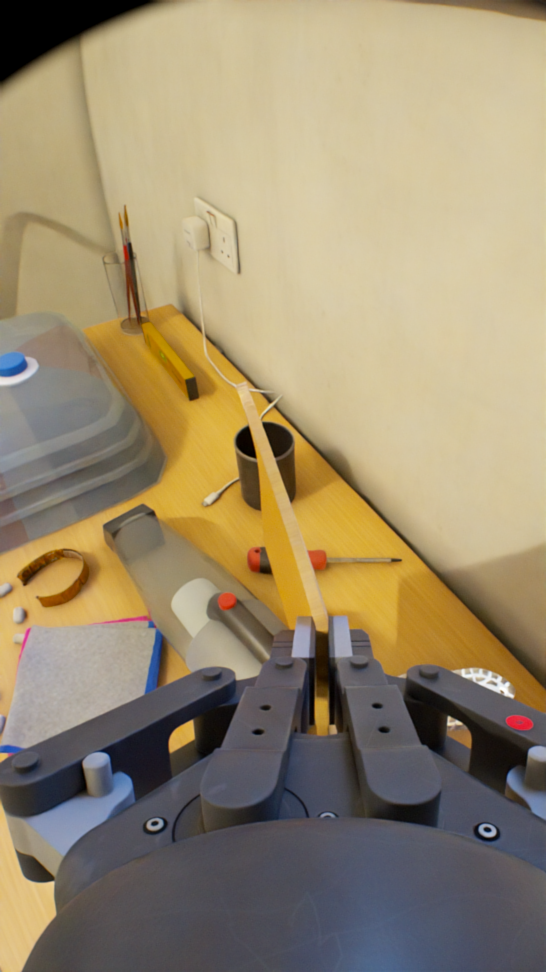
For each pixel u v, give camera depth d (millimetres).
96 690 539
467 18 316
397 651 607
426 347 534
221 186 728
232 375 928
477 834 79
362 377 657
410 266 499
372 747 93
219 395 889
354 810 84
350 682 128
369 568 680
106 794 95
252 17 489
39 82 947
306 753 101
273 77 519
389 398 629
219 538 694
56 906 67
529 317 415
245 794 76
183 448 799
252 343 887
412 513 703
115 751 101
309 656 145
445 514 640
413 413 603
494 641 625
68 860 72
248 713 104
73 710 523
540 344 419
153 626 592
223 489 745
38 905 419
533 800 96
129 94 841
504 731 109
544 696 584
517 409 472
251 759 85
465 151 385
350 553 693
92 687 540
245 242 747
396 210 477
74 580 637
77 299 1387
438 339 515
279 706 107
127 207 1123
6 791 85
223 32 542
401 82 396
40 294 1314
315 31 435
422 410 587
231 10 507
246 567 668
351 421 729
